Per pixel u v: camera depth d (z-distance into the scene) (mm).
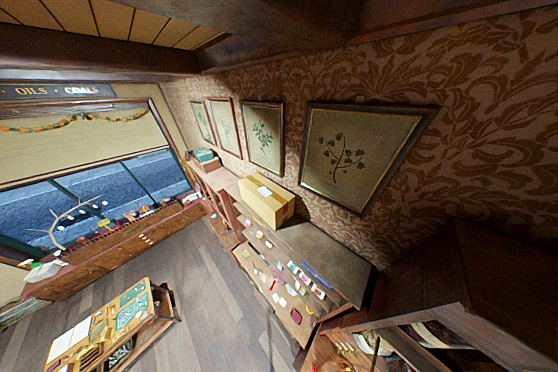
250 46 560
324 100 484
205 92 1106
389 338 480
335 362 1013
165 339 1678
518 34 225
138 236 2370
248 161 1052
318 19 224
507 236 316
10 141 1506
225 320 1805
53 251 2094
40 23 461
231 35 554
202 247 2650
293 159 734
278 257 1137
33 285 1740
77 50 556
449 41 266
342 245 741
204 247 2649
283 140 703
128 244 2306
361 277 615
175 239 2805
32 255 1951
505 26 228
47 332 1746
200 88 1126
